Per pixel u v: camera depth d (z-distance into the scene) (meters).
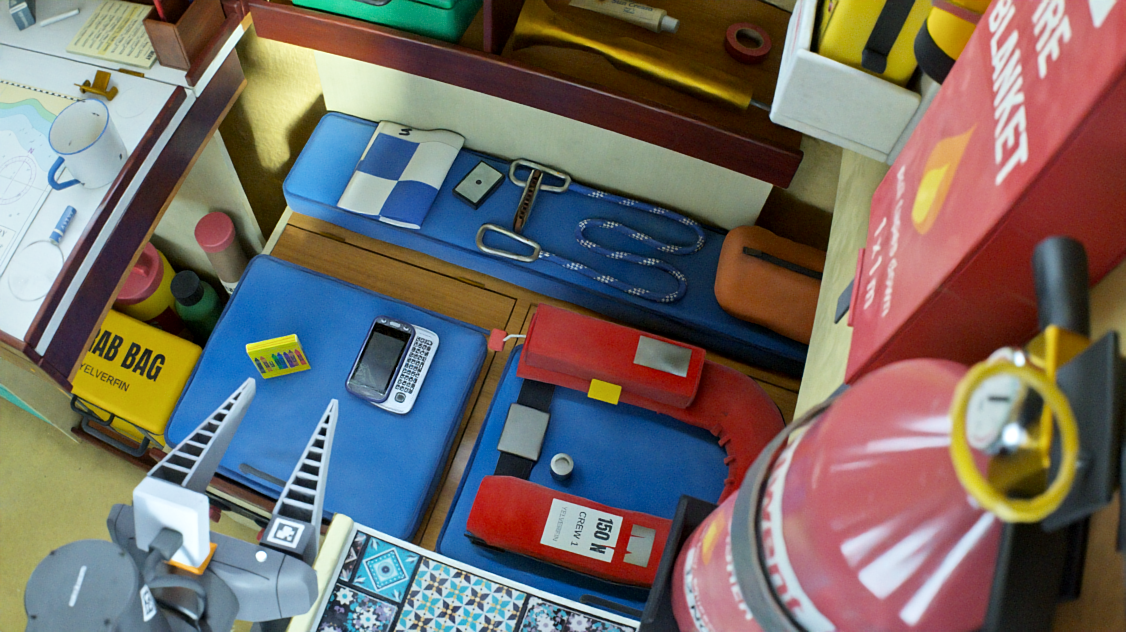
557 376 1.128
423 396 1.159
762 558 0.241
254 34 1.507
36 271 0.883
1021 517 0.116
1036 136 0.203
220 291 1.651
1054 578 0.141
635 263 1.258
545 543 1.020
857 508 0.192
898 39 0.456
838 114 0.513
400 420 1.143
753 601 0.243
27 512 1.526
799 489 0.214
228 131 1.632
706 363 1.134
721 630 0.303
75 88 1.005
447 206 1.294
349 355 1.181
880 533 0.186
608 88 0.988
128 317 1.385
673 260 1.263
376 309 1.217
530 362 1.120
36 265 0.886
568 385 1.134
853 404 0.210
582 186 1.300
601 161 1.268
